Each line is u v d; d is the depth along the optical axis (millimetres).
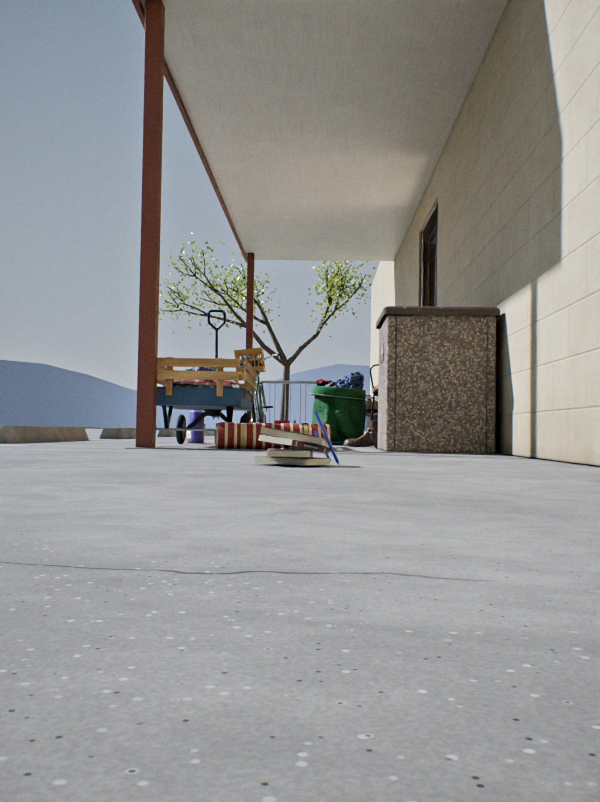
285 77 5218
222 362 4360
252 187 7570
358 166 6925
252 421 9303
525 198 3814
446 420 4187
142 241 4257
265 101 5600
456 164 5806
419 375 4200
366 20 4490
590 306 2869
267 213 8464
